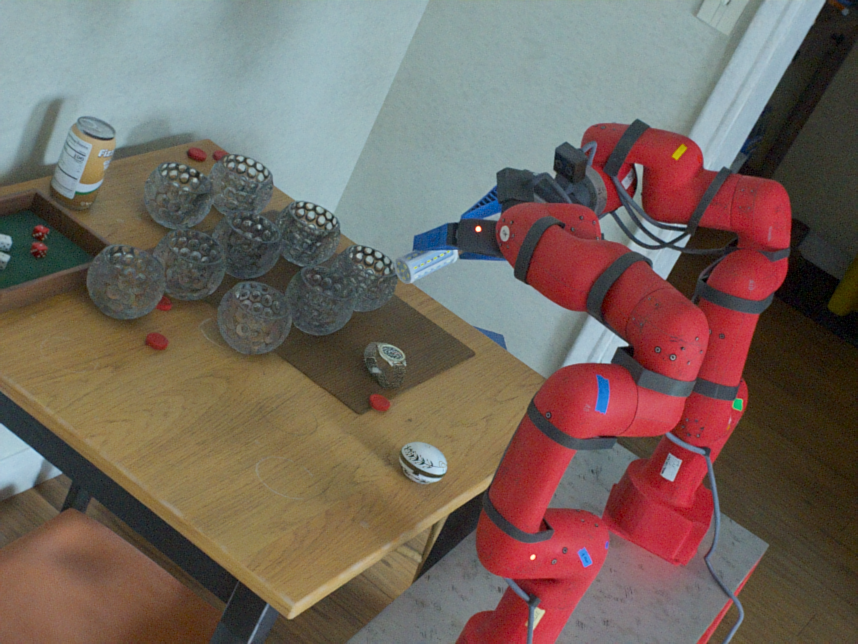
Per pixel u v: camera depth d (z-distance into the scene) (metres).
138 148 2.823
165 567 3.155
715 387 2.418
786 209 2.440
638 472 2.642
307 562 2.093
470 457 2.433
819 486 4.438
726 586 2.617
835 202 5.576
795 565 4.069
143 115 2.777
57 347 2.247
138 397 2.228
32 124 2.548
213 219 2.692
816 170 5.581
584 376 1.924
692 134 3.163
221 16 2.794
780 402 4.744
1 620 2.721
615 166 2.482
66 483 3.236
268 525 2.121
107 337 2.311
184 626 2.867
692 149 2.457
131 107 2.735
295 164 3.320
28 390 2.148
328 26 3.105
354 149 3.497
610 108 3.246
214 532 2.068
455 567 2.388
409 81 3.438
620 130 2.490
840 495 4.444
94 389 2.205
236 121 3.034
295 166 3.325
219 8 2.775
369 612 3.286
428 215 3.489
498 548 1.994
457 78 3.385
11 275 2.333
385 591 3.357
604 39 3.221
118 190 2.645
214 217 2.698
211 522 2.081
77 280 2.364
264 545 2.086
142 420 2.192
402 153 3.484
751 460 4.403
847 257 5.593
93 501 3.225
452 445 2.439
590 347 3.371
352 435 2.357
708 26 3.120
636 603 2.497
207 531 2.064
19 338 2.230
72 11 2.468
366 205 3.554
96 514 3.199
